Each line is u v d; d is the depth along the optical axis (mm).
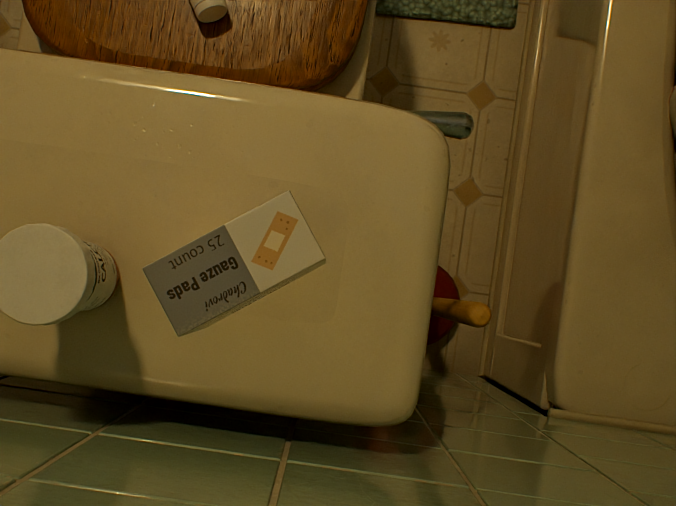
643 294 868
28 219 504
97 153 506
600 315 868
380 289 503
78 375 505
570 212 891
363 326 502
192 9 815
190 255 413
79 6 815
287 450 507
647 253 870
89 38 814
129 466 408
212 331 502
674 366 866
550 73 1130
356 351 502
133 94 508
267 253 413
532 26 1249
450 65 1264
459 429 682
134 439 473
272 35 814
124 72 512
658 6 879
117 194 505
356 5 817
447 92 1263
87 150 506
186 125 507
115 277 492
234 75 813
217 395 504
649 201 872
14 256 418
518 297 1127
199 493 378
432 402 839
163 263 413
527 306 1070
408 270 504
